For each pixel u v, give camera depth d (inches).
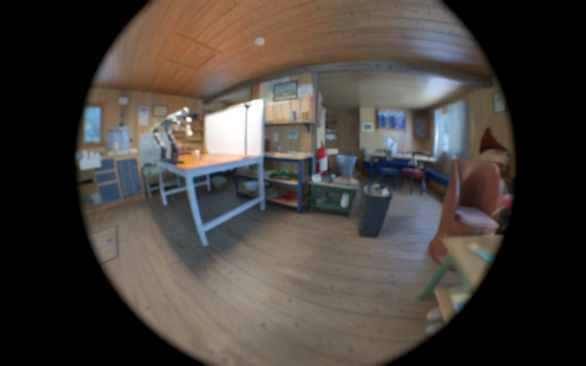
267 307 21.55
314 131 78.18
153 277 19.29
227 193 94.71
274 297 24.67
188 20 24.46
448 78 39.48
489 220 14.93
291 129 84.12
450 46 23.67
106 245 18.43
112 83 34.15
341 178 70.58
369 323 15.34
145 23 16.30
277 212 72.21
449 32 18.16
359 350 10.02
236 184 88.51
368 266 33.12
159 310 11.90
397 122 141.39
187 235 42.86
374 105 143.14
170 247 33.38
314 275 32.38
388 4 19.86
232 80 88.29
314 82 73.12
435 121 91.04
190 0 16.90
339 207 66.51
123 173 49.55
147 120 72.74
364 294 23.51
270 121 83.19
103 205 35.11
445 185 66.94
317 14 31.20
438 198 72.71
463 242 12.95
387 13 23.60
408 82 68.87
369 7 23.56
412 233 44.09
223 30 35.60
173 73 56.45
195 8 20.65
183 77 65.44
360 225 49.52
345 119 193.96
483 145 32.06
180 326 10.94
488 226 14.25
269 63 69.34
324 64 68.05
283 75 80.05
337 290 26.34
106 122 40.99
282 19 34.25
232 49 50.36
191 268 28.15
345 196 65.72
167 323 10.14
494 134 28.70
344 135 199.01
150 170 67.15
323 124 94.85
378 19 27.66
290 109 82.53
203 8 21.84
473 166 25.62
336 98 136.81
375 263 33.71
